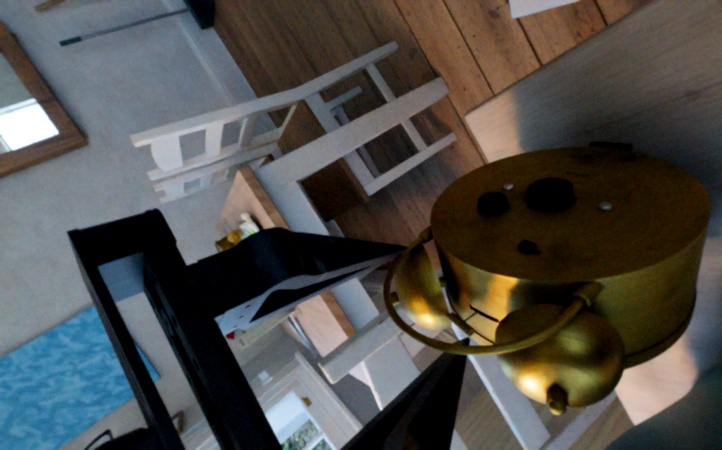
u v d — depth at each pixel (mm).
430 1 1134
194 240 2325
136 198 2220
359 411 1668
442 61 1218
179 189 1633
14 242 1955
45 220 2022
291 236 134
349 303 1003
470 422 1357
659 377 268
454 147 1386
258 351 2399
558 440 593
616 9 797
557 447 592
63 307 2006
